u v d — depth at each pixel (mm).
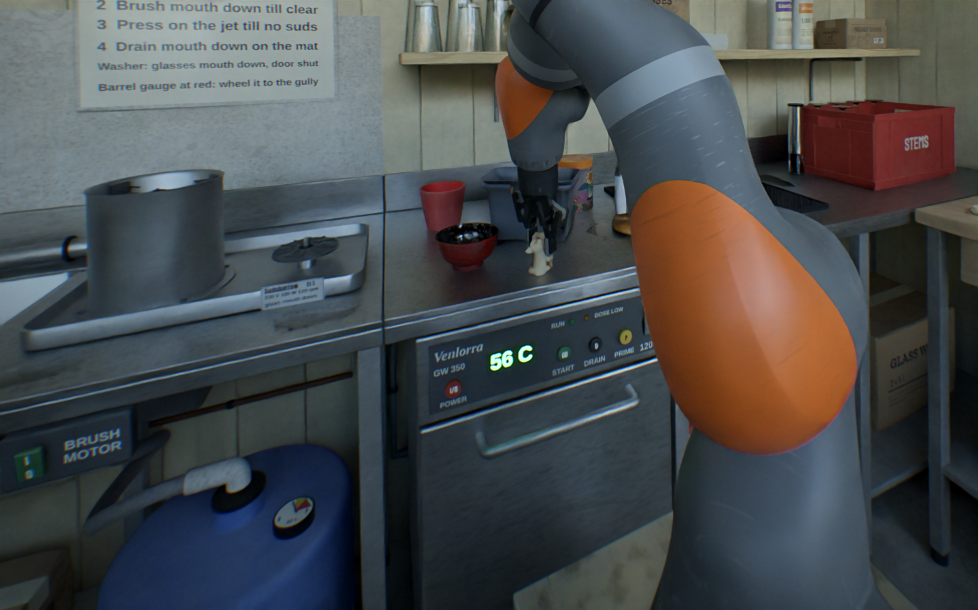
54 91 1039
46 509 1038
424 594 792
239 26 1167
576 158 1323
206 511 909
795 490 413
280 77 1202
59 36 1041
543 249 941
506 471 847
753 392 335
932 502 1265
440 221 1146
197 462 1145
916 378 1524
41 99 1030
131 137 1091
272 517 896
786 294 360
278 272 922
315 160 1240
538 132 843
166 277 797
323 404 1252
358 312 785
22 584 907
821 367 349
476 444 812
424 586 792
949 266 1781
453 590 810
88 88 1056
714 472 441
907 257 1924
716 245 374
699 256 374
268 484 965
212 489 960
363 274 876
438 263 969
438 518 800
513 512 852
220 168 1158
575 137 1536
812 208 1259
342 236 1101
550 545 880
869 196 1390
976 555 1277
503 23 1242
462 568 816
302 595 826
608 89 472
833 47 1794
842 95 2025
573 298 892
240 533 865
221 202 893
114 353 682
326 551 871
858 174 1481
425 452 792
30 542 1028
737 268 363
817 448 430
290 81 1211
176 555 831
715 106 445
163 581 792
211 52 1145
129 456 627
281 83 1203
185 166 1131
